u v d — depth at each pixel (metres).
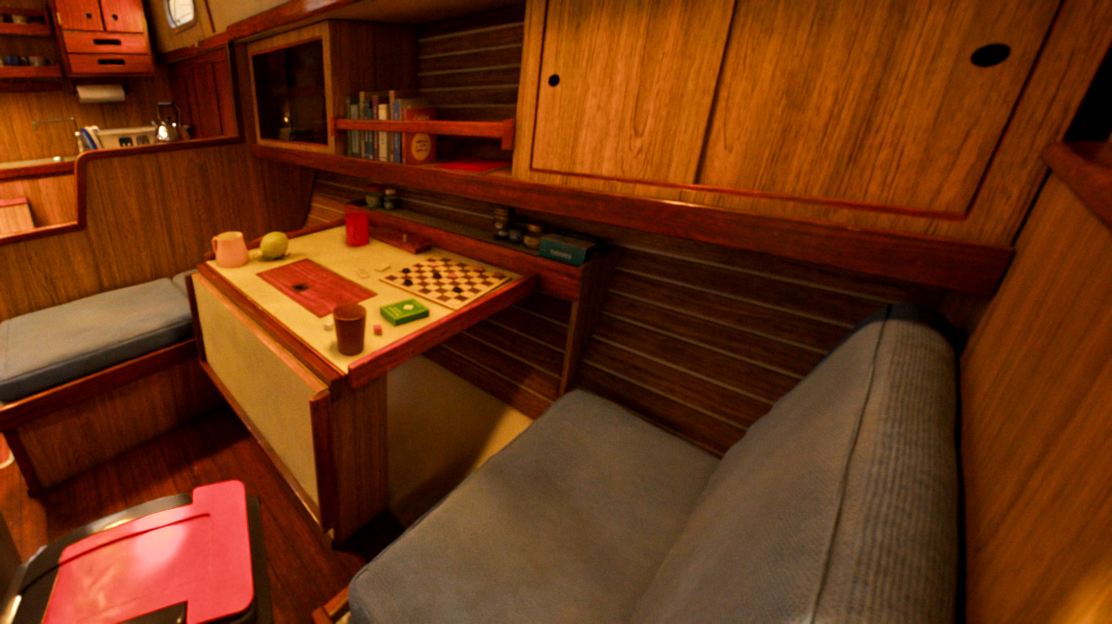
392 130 1.228
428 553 0.680
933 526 0.303
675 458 0.823
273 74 1.939
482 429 1.255
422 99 1.301
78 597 0.644
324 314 0.981
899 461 0.346
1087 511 0.207
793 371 0.873
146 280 1.814
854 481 0.337
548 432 0.902
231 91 1.855
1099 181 0.299
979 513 0.314
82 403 1.342
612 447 0.852
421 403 1.409
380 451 1.200
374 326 0.889
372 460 1.187
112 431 1.463
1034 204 0.461
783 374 0.885
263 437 1.077
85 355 1.312
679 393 0.988
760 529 0.372
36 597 0.667
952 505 0.327
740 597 0.320
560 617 0.589
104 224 1.666
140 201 1.725
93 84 2.411
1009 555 0.257
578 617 0.588
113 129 2.502
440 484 1.238
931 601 0.265
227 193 1.941
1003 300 0.441
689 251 1.019
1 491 1.407
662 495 0.748
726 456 0.716
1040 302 0.351
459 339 1.417
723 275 0.968
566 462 0.828
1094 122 0.477
